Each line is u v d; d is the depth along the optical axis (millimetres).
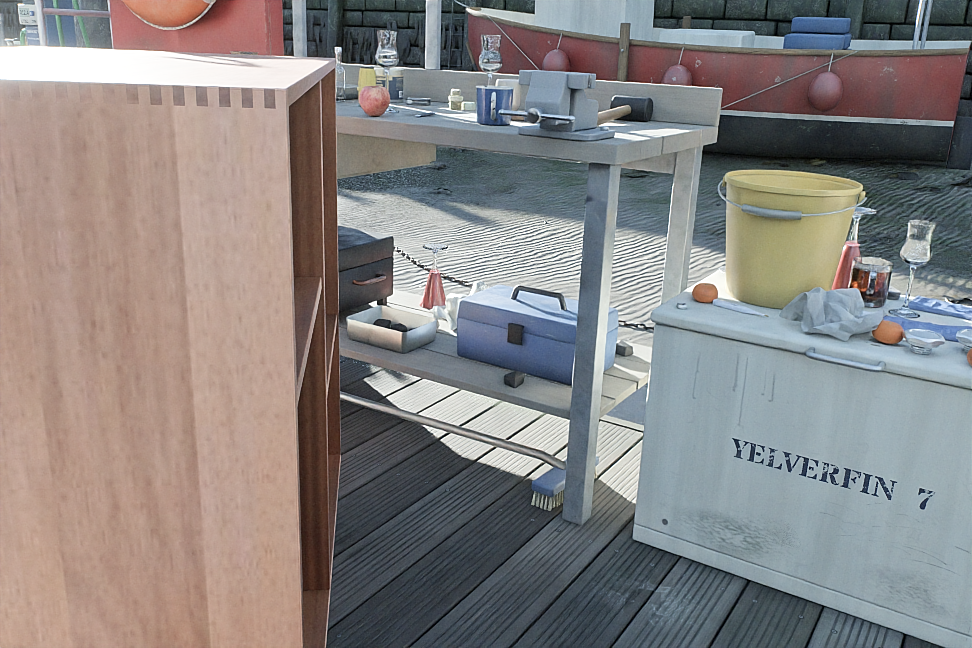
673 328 1738
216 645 878
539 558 1828
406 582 1730
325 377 1318
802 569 1714
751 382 1678
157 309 765
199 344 780
